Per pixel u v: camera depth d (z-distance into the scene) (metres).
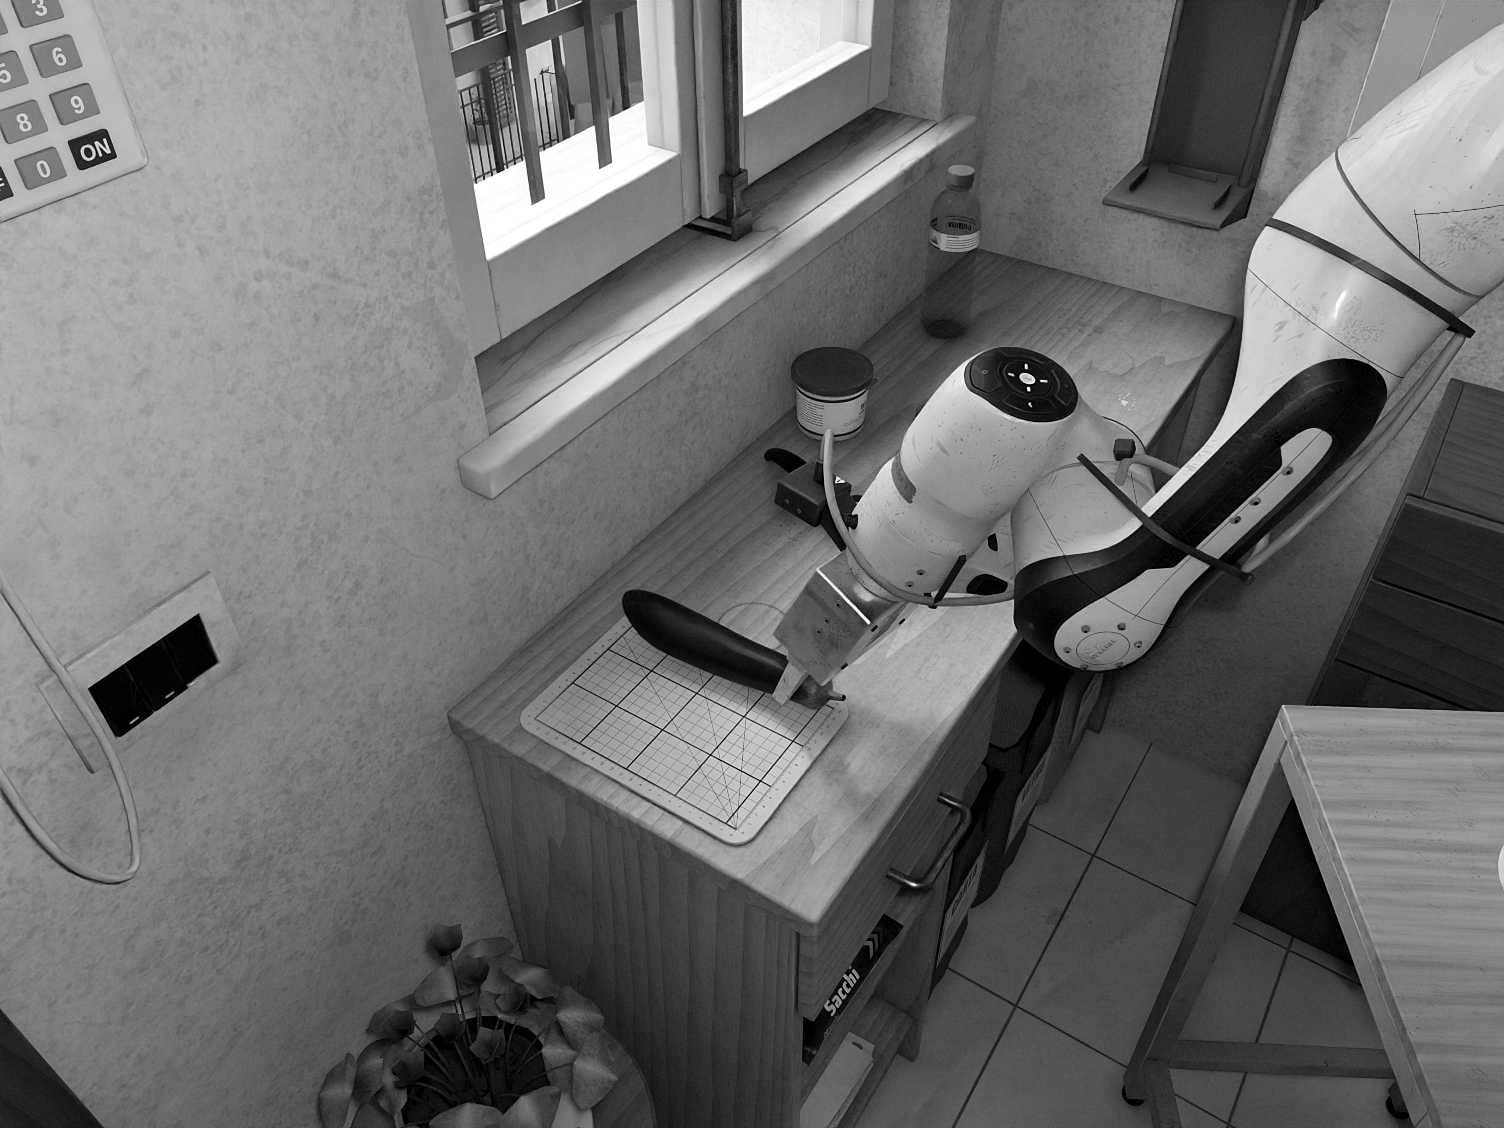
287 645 0.827
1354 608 1.346
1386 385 0.615
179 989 0.860
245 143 0.661
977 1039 1.627
